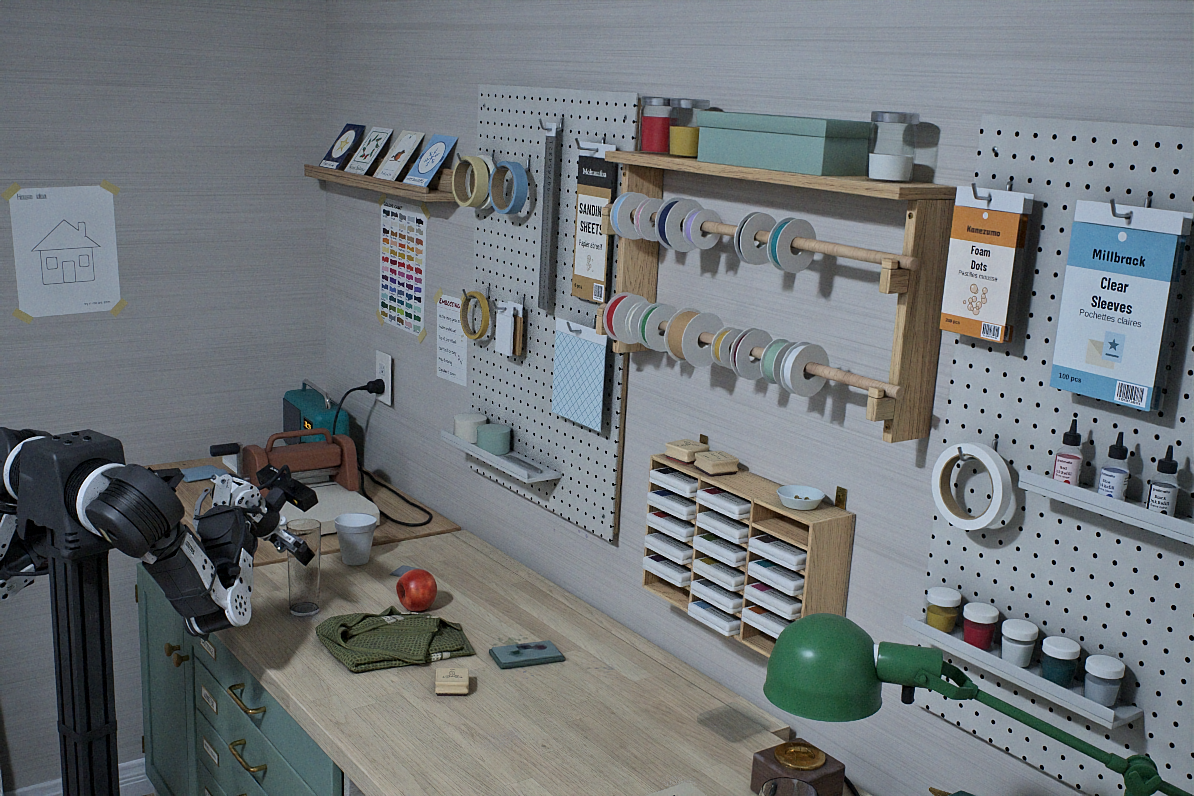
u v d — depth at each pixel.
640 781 1.736
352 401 3.114
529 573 2.452
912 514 1.697
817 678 1.265
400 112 2.762
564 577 2.413
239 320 3.067
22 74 2.670
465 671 1.978
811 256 1.723
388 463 2.985
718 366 1.989
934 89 1.597
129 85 2.799
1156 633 1.396
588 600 2.354
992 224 1.471
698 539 1.915
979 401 1.560
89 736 1.913
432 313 2.734
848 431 1.777
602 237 2.132
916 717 1.727
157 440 3.018
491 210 2.448
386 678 1.995
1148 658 1.407
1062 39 1.443
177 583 1.809
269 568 2.408
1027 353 1.497
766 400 1.908
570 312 2.264
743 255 1.748
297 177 3.069
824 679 1.263
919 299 1.587
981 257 1.488
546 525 2.446
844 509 1.795
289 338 3.151
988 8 1.520
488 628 2.197
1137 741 1.428
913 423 1.634
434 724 1.861
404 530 2.647
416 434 2.853
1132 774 1.236
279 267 3.095
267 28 2.945
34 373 2.822
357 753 1.769
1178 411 1.349
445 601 2.300
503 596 2.336
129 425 2.971
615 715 1.916
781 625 1.796
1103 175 1.393
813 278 1.803
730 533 1.855
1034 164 1.463
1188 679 1.370
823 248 1.653
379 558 2.487
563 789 1.707
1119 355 1.354
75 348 2.861
